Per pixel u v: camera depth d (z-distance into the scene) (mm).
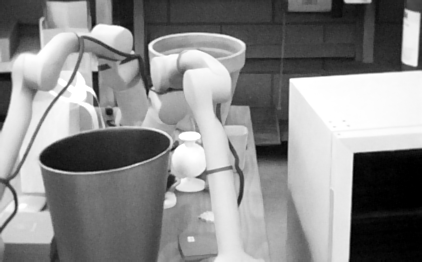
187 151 2776
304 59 5360
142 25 4874
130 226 2207
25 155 2322
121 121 2663
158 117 2453
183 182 2823
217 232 2167
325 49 5188
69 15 3196
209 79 2166
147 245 2254
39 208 2680
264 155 5065
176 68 2304
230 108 3337
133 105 2598
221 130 2173
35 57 2336
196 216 2674
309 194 3149
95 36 2461
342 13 5290
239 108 3337
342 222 2939
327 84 3230
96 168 2355
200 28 5298
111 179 2149
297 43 5190
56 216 2202
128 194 2178
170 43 3239
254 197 2771
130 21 5281
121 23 5284
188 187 2804
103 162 2357
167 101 2405
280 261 4152
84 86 2901
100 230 2186
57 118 2737
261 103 5427
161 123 2445
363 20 5137
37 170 2776
